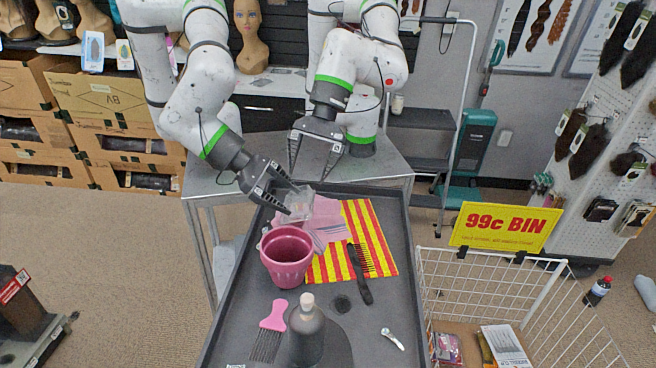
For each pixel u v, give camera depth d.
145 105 2.174
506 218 1.056
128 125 2.273
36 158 2.503
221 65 0.750
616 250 2.006
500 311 1.917
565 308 1.949
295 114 2.139
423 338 0.816
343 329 0.870
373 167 1.494
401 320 0.896
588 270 2.126
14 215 2.386
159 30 1.050
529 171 2.716
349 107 1.431
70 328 1.728
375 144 1.574
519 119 2.477
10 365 1.464
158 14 1.015
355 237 1.121
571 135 1.864
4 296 1.380
